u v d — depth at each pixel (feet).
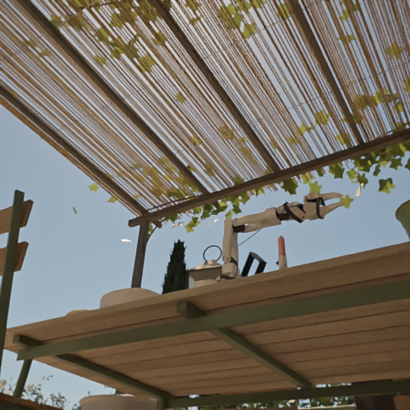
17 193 3.376
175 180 12.129
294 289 3.417
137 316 4.071
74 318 4.262
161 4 8.067
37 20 8.400
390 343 4.241
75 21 8.559
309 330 4.094
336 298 3.186
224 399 5.907
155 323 4.188
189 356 4.956
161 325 3.923
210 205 12.325
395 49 8.803
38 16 8.359
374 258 2.964
